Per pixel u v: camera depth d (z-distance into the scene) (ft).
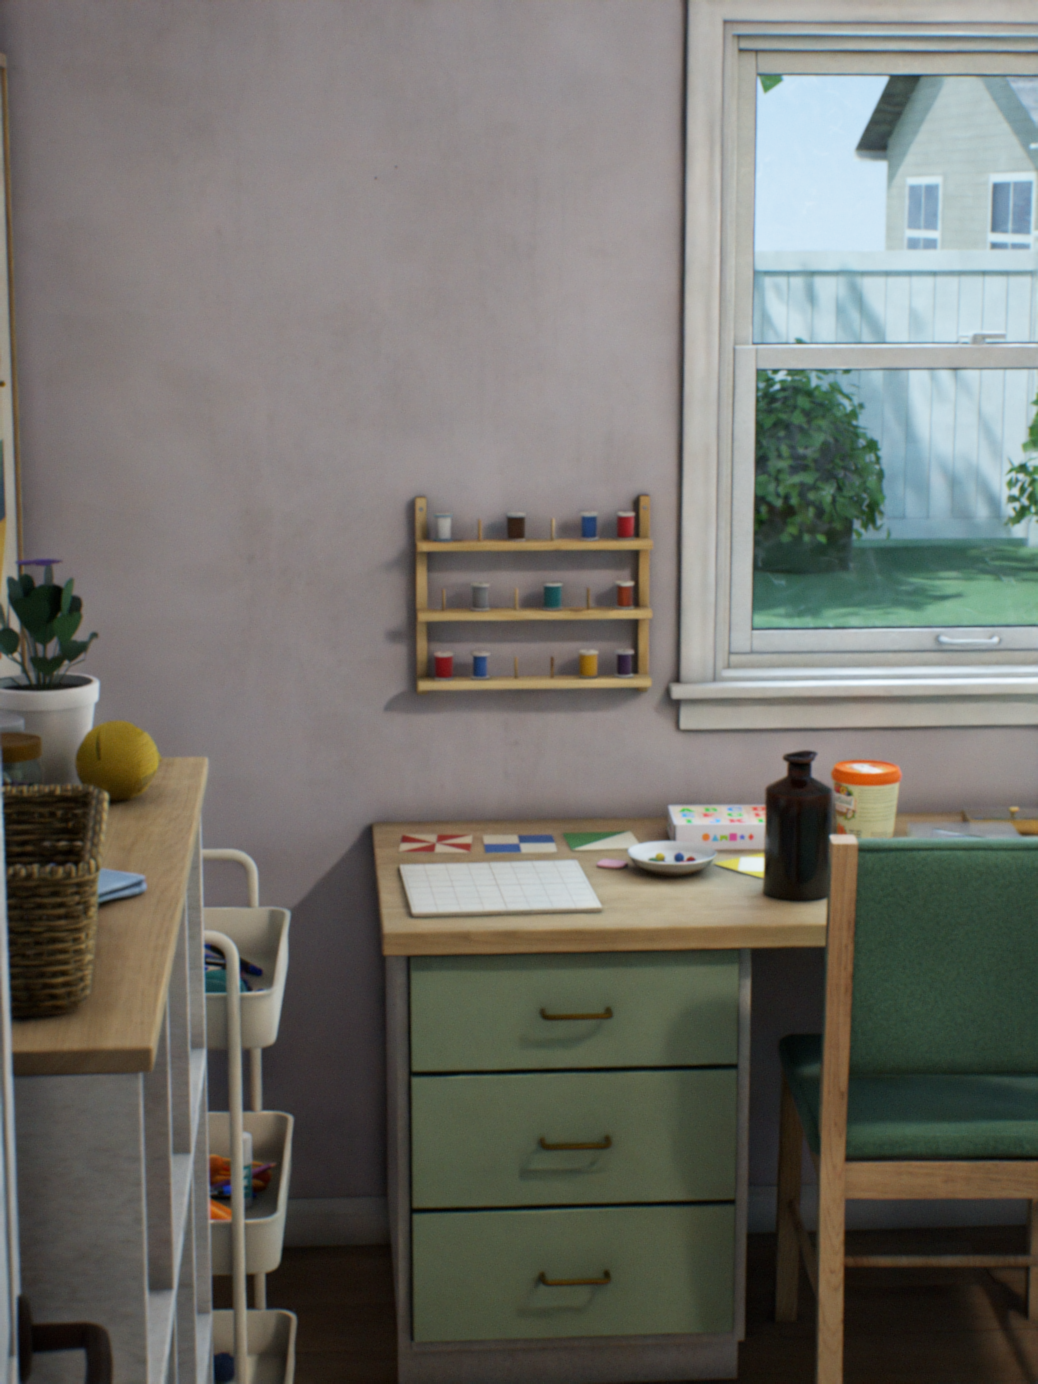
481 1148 12.488
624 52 13.715
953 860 11.664
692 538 14.167
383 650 14.197
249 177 13.681
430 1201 12.517
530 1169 12.527
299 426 13.939
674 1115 12.535
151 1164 8.019
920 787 14.578
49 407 13.817
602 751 14.397
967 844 11.678
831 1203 12.096
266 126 13.640
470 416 14.001
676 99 13.781
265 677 14.173
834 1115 12.019
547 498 14.115
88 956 7.033
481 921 12.369
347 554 14.085
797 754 12.814
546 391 14.009
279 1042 14.556
